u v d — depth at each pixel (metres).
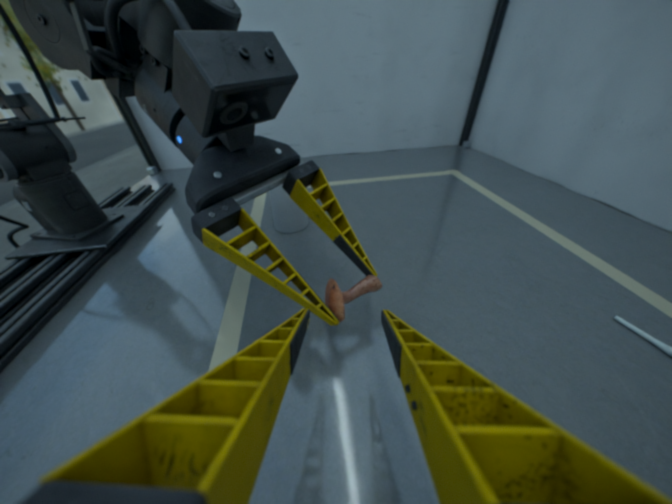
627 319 0.237
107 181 3.018
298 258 0.335
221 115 0.140
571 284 0.277
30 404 0.193
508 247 0.338
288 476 0.154
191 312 0.265
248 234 0.180
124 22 0.163
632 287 0.270
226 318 0.256
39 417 0.185
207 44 0.121
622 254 0.317
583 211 0.411
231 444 0.053
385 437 0.168
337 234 0.224
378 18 0.558
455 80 0.667
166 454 0.062
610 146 0.410
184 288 0.295
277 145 0.213
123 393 0.198
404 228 0.388
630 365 0.201
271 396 0.082
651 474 0.146
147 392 0.198
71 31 0.160
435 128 0.739
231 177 0.179
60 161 0.323
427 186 0.521
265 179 0.210
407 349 0.101
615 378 0.193
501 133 0.639
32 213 0.346
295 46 0.565
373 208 0.447
